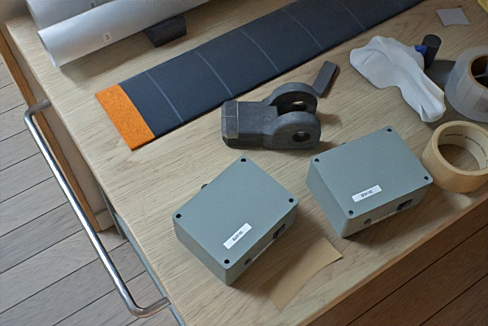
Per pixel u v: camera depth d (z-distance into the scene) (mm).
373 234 715
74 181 1403
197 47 886
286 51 877
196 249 668
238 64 858
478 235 1674
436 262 1624
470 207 755
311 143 773
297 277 681
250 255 660
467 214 1713
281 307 660
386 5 940
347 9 929
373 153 713
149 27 898
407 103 836
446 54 892
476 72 849
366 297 1564
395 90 849
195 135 798
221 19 931
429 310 1545
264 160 776
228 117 771
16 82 1055
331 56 887
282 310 659
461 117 822
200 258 683
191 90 829
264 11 943
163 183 753
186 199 740
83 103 828
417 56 812
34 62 873
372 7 935
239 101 788
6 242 1644
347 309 1544
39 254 1624
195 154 780
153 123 799
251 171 696
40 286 1570
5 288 1566
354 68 873
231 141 774
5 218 1687
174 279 678
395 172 697
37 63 871
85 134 797
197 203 669
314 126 736
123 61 876
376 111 826
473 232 1679
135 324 1514
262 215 662
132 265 1608
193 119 814
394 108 830
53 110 1178
